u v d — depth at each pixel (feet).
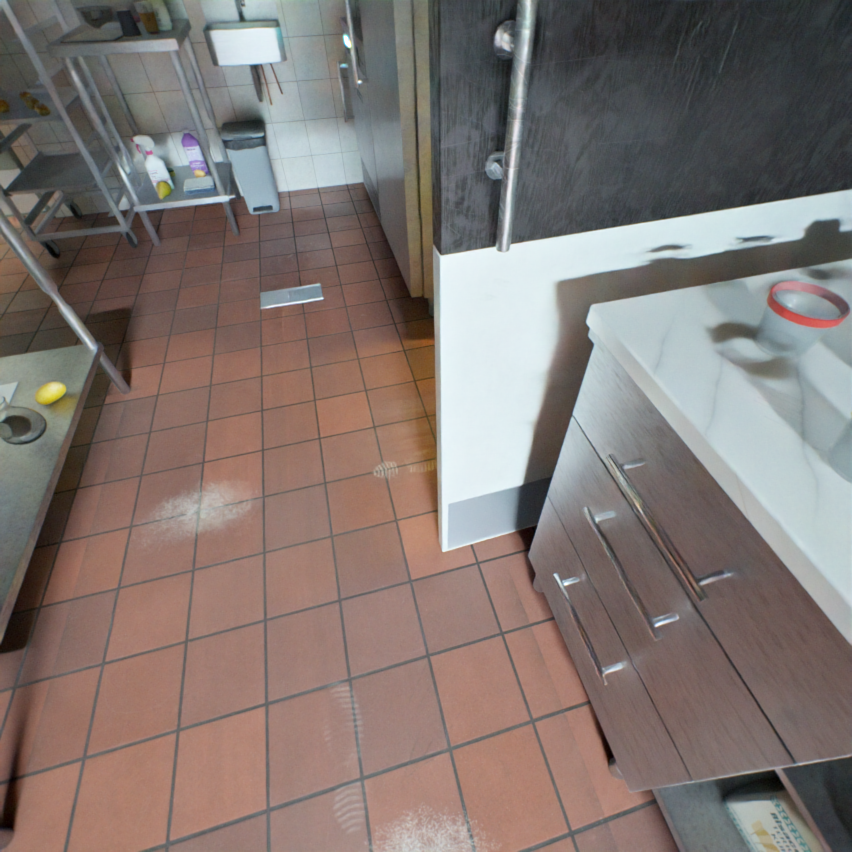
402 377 6.018
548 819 3.066
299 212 9.422
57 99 6.586
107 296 7.399
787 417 1.516
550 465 3.734
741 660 1.626
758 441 1.449
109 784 3.217
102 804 3.145
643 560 2.118
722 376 1.653
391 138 5.529
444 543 4.208
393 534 4.492
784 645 1.427
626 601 2.355
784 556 1.267
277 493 4.828
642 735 2.487
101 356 5.407
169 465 5.092
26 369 5.077
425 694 3.566
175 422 5.527
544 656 3.738
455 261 2.112
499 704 3.515
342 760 3.293
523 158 1.859
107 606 4.053
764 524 1.311
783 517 1.267
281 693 3.582
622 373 1.898
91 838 3.029
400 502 4.736
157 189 8.031
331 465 5.066
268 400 5.760
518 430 3.242
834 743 1.324
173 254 8.302
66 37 6.660
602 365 2.119
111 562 4.330
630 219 2.224
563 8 1.535
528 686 3.594
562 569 3.143
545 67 1.646
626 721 2.647
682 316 1.900
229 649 3.802
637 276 2.508
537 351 2.710
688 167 2.110
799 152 2.228
